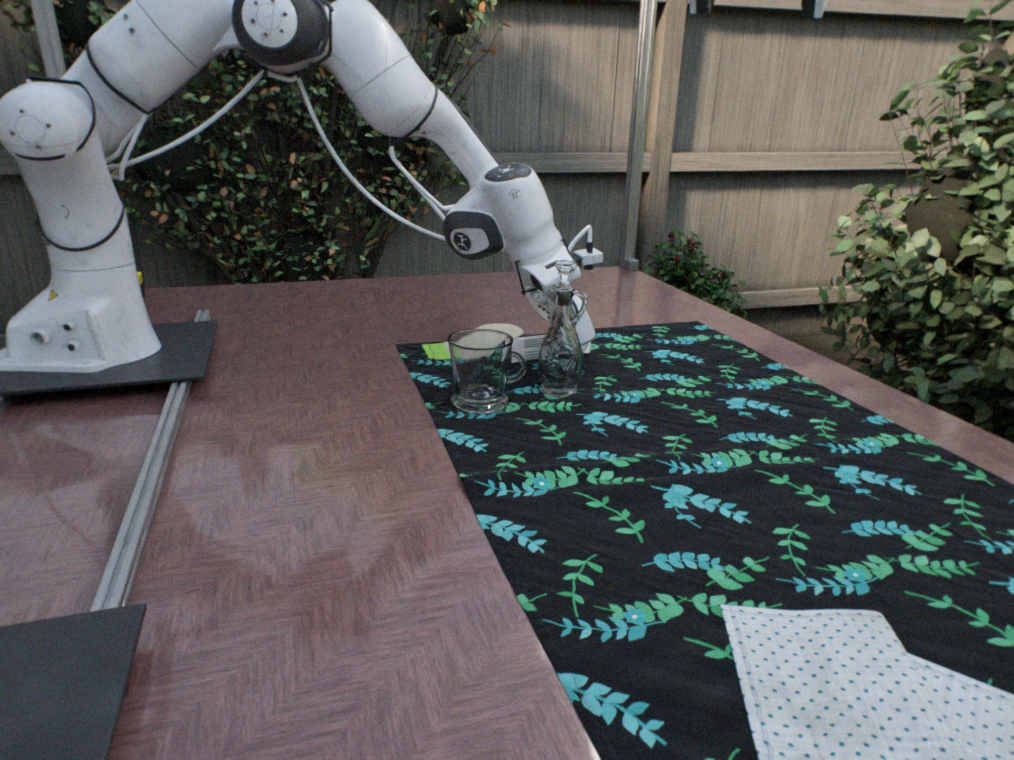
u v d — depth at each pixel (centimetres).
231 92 235.6
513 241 108.1
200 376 103.0
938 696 52.3
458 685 52.6
